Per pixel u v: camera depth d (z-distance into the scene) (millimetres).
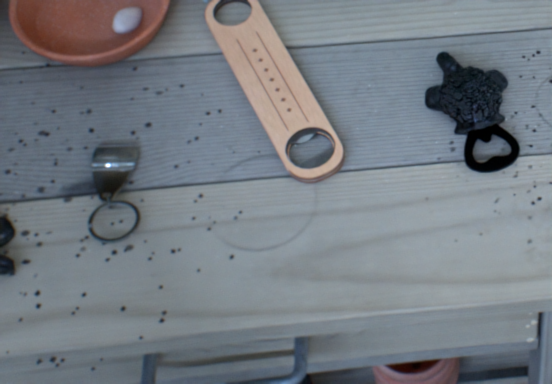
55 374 828
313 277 768
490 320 839
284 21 888
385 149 824
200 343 758
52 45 867
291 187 806
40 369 818
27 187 805
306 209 796
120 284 765
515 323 848
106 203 791
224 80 857
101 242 782
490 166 808
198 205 798
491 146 826
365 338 841
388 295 761
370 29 885
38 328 748
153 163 816
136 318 752
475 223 791
